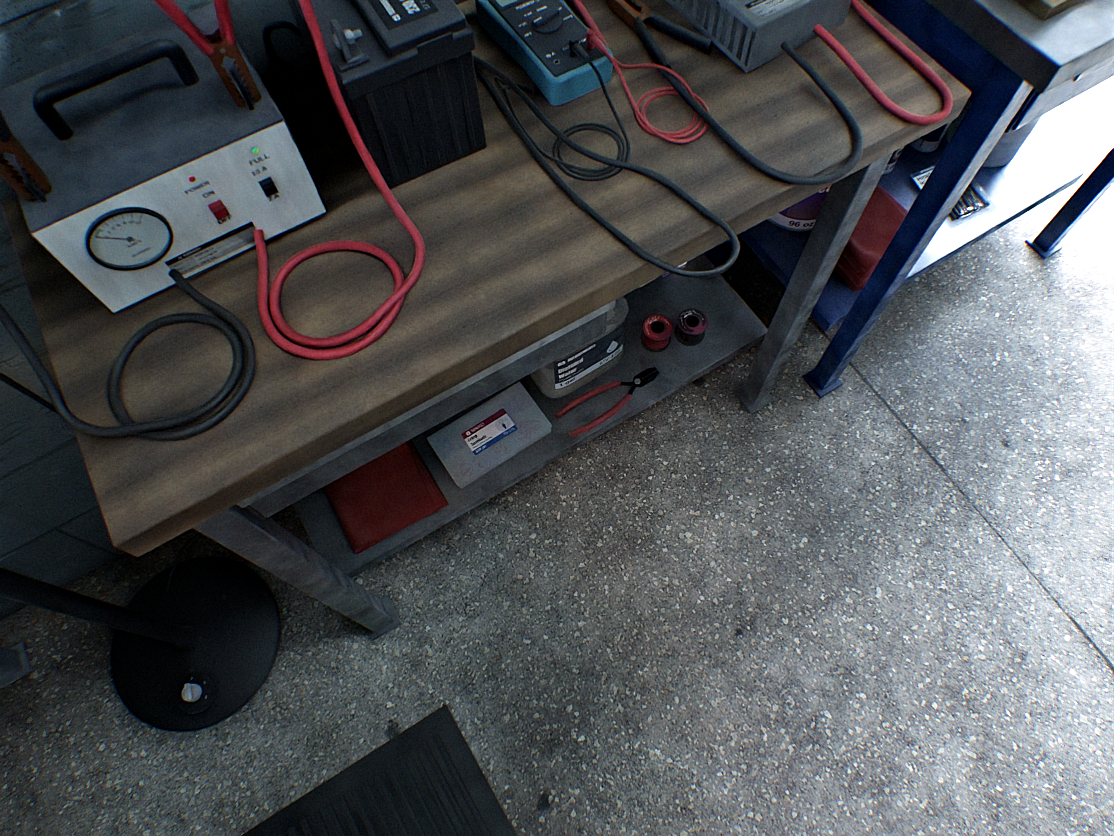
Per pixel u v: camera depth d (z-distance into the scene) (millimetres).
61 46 705
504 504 1519
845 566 1450
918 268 1505
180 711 1340
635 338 1448
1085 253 1755
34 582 964
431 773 1305
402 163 759
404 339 705
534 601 1435
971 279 1729
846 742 1316
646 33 852
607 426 1377
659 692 1359
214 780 1309
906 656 1376
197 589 1428
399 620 1417
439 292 727
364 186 787
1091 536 1464
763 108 823
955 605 1413
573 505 1515
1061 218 1665
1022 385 1609
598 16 893
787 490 1519
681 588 1439
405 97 695
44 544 1321
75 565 1428
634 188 778
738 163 790
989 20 821
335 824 1271
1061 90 934
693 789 1290
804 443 1562
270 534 860
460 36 667
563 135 790
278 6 792
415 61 664
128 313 725
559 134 791
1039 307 1693
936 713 1332
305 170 705
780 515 1497
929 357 1643
